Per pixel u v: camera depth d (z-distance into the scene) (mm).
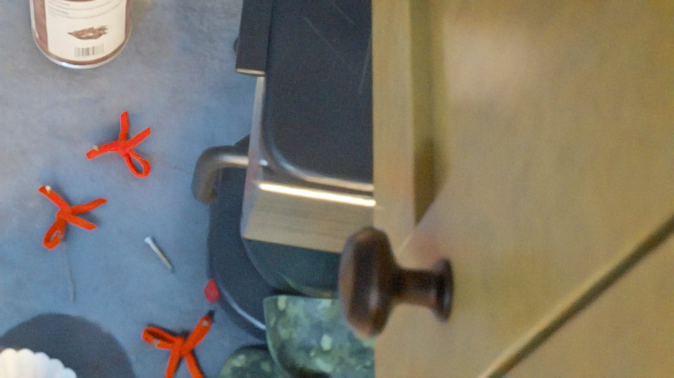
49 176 1012
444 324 353
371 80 660
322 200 652
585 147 251
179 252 977
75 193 1004
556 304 259
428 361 367
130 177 1013
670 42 214
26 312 947
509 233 298
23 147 1027
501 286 300
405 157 433
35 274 964
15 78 1064
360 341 892
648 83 222
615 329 226
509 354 290
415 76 440
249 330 922
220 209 955
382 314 340
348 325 351
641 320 214
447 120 406
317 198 651
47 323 943
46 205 998
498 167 313
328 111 650
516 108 303
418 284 350
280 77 660
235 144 987
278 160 635
